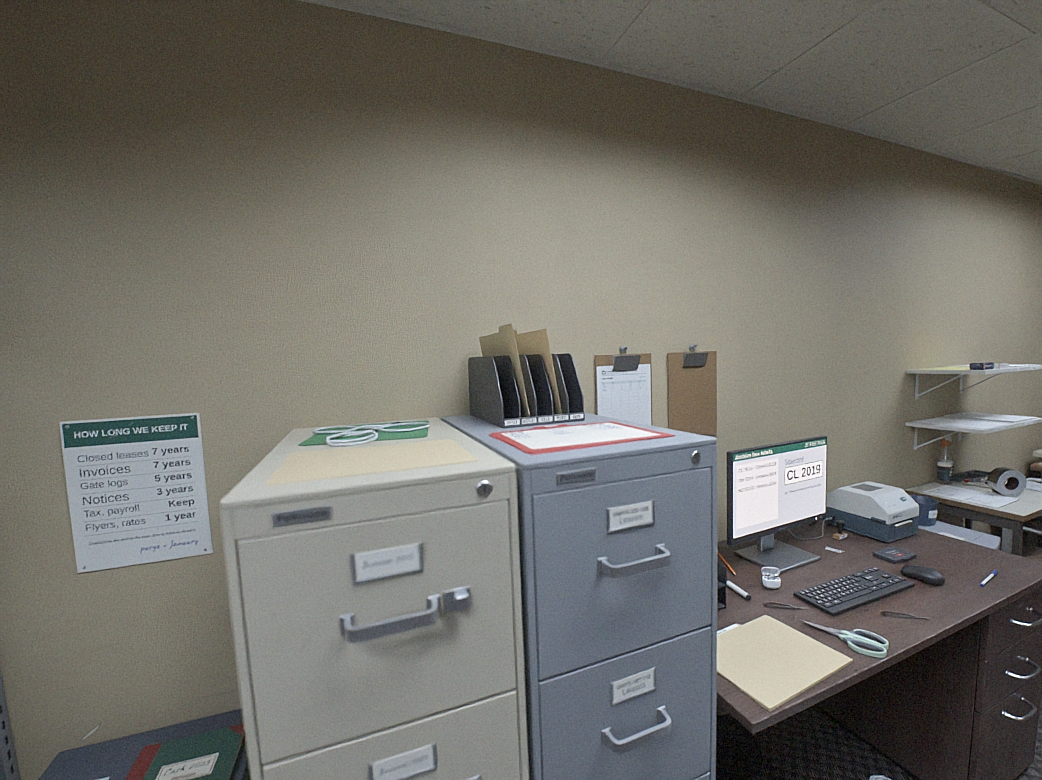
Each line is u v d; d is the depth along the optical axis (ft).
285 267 3.689
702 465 2.572
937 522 6.419
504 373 3.630
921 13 3.957
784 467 4.946
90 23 3.120
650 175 4.963
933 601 3.981
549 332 4.600
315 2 3.647
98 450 3.267
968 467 7.753
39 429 3.141
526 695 2.322
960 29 4.157
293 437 3.275
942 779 4.354
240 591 1.751
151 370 3.381
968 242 7.427
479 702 2.140
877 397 6.655
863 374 6.503
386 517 1.953
